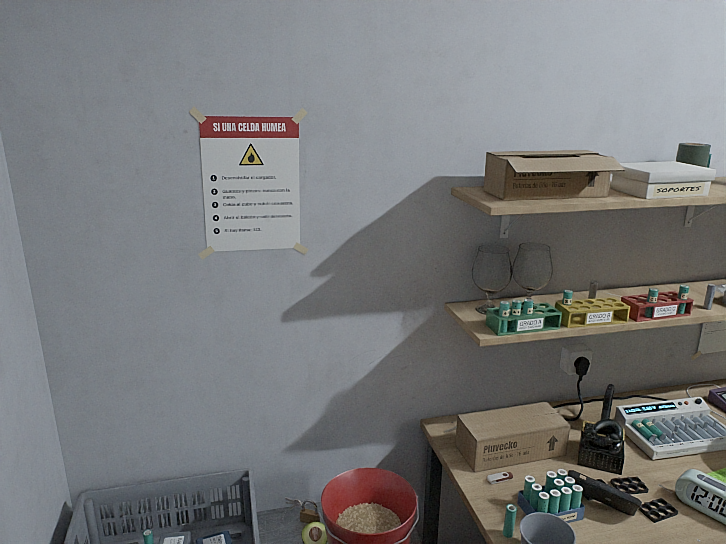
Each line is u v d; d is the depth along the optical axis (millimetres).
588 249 1562
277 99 1250
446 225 1440
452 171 1398
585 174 1281
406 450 1634
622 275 1616
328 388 1510
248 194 1300
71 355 1323
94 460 1420
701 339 1754
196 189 1271
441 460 1458
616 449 1382
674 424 1544
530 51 1348
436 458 1596
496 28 1313
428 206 1413
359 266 1421
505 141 1406
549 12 1330
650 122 1483
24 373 1184
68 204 1219
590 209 1261
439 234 1444
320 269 1399
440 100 1335
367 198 1370
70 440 1389
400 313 1489
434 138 1361
